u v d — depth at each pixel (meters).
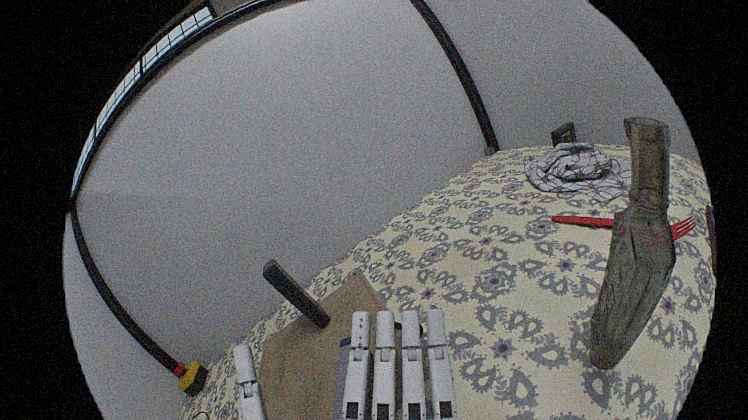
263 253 0.418
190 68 0.189
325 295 0.376
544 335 0.130
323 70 0.338
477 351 0.154
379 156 0.467
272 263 0.247
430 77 0.444
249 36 0.224
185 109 0.232
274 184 0.386
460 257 0.266
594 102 0.237
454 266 0.258
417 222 0.431
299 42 0.285
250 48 0.242
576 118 0.308
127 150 0.174
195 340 0.380
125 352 0.205
